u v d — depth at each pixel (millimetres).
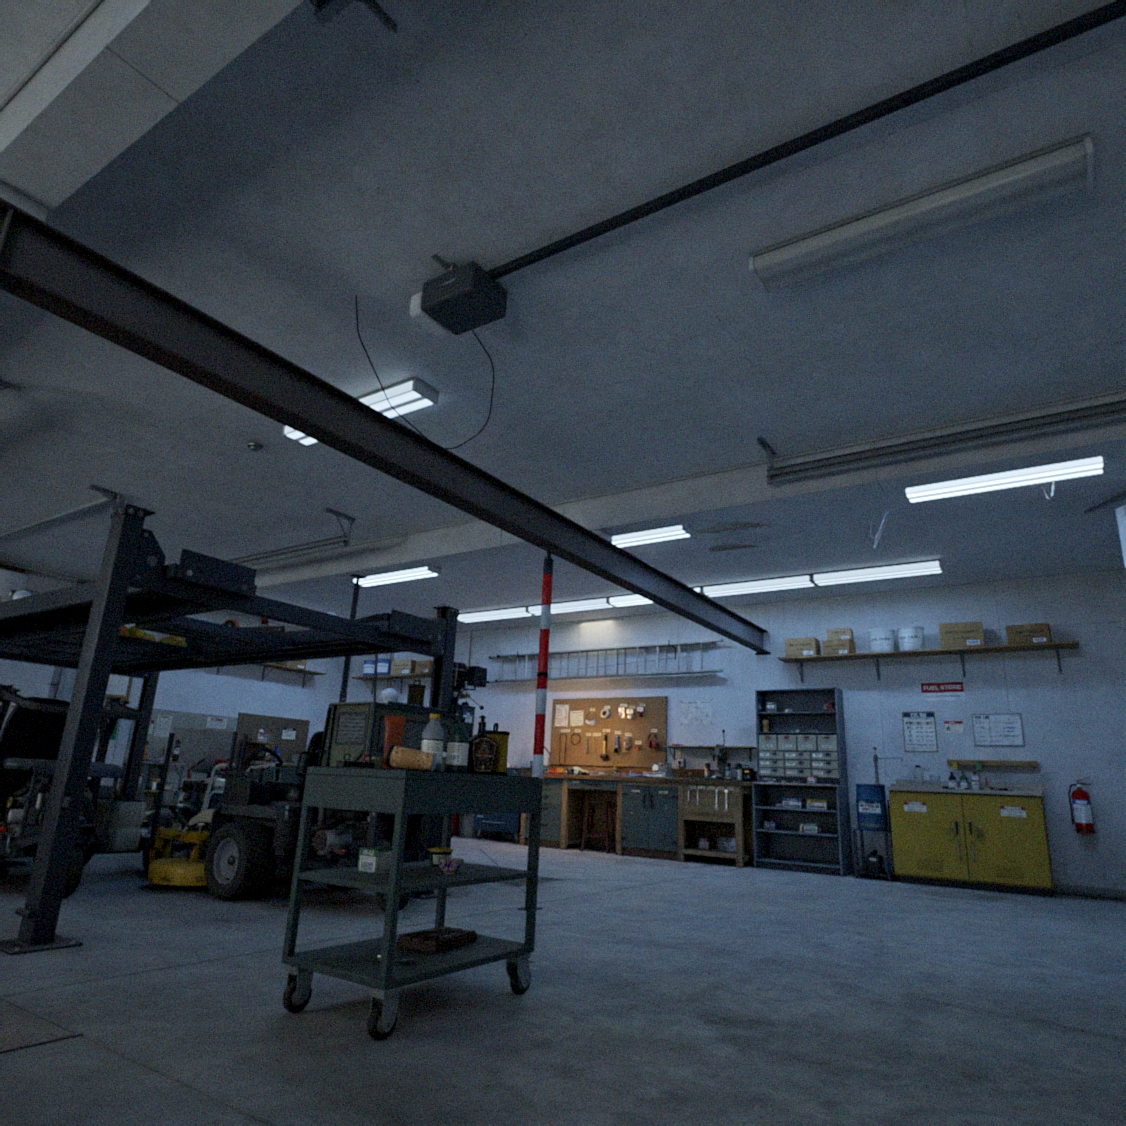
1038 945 4297
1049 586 7574
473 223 3162
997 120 2569
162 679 10336
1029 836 6732
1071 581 7479
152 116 2353
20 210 2686
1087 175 2667
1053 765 7174
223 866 4654
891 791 7453
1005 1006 2966
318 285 3612
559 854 8549
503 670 11233
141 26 2066
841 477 4942
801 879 7138
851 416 4617
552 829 9356
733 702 9112
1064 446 4255
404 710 4632
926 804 7251
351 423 3974
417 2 2268
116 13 2159
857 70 2416
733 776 8660
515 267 3325
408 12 2299
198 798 7178
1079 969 3705
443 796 2554
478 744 2914
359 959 2514
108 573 3622
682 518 5632
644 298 3596
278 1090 1873
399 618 5077
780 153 2668
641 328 3832
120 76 2220
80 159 2533
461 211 3099
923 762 7800
